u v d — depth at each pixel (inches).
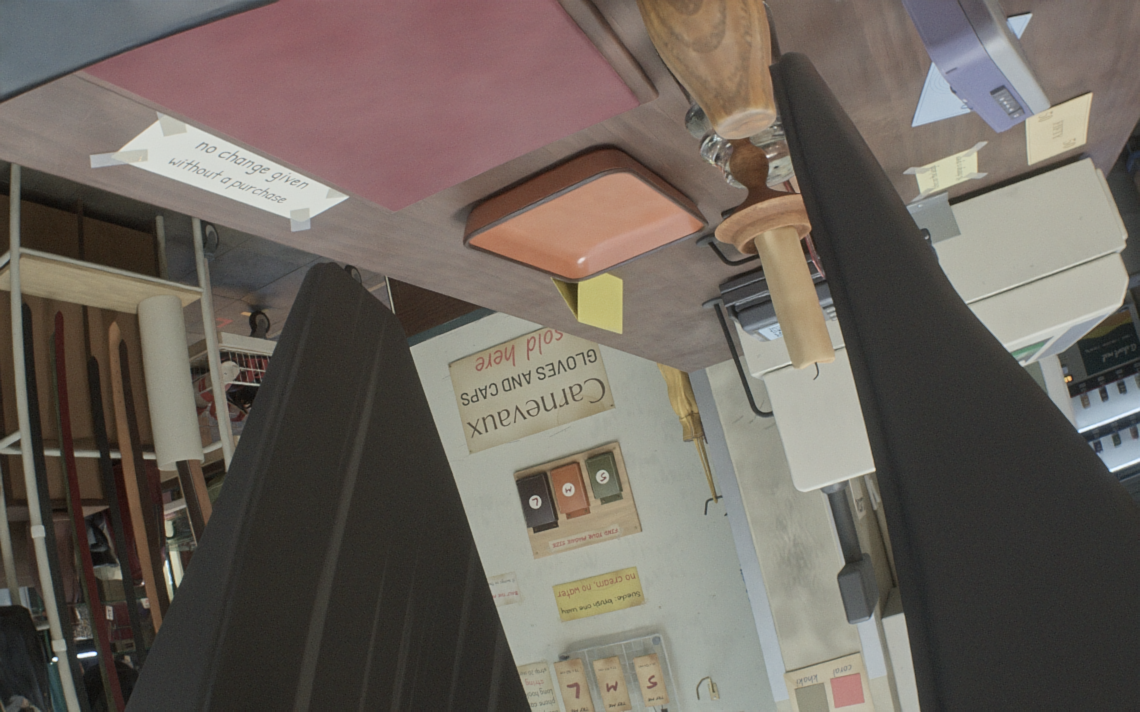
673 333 41.66
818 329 11.14
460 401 93.02
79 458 69.62
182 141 14.91
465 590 3.47
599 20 14.42
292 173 17.47
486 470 91.11
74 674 56.37
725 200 25.65
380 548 3.12
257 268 108.78
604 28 14.70
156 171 15.60
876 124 22.26
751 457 56.79
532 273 28.00
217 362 80.14
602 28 14.67
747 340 33.52
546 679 85.89
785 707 53.89
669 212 25.12
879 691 51.31
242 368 92.43
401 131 16.15
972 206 30.03
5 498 61.00
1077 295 28.18
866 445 31.37
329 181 17.35
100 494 70.63
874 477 86.48
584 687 81.28
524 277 28.19
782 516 55.49
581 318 28.01
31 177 70.66
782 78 2.36
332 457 3.02
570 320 34.74
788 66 2.35
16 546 66.09
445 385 94.21
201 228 89.65
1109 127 25.97
